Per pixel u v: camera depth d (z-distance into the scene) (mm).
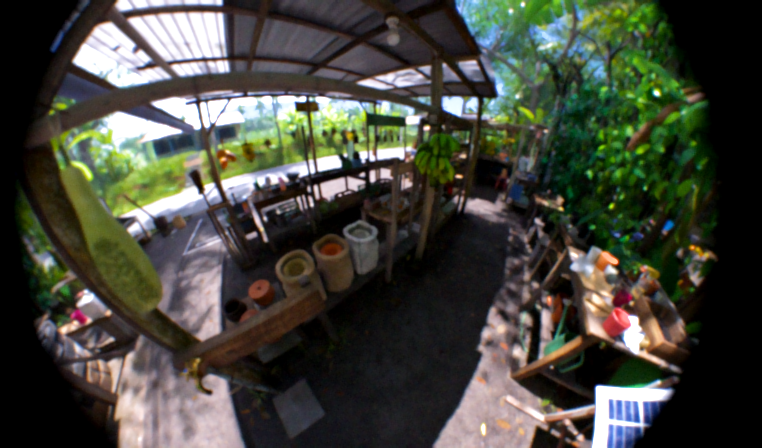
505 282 1322
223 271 1571
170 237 2157
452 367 758
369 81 2015
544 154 2971
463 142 2119
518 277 1336
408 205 1373
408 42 865
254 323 428
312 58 1158
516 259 1580
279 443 346
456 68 962
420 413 534
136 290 121
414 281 1524
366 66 1403
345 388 697
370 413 559
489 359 738
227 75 203
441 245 2016
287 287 793
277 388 639
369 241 1112
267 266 1728
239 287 1390
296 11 500
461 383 648
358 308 1278
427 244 2055
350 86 403
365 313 1231
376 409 580
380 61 1262
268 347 832
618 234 903
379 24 681
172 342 238
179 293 1132
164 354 541
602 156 849
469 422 425
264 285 882
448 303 1243
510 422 341
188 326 850
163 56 399
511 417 364
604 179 967
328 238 1137
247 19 459
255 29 501
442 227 2414
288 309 512
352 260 1249
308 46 924
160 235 2193
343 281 1047
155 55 313
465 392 591
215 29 431
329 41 869
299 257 989
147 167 5407
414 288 1444
